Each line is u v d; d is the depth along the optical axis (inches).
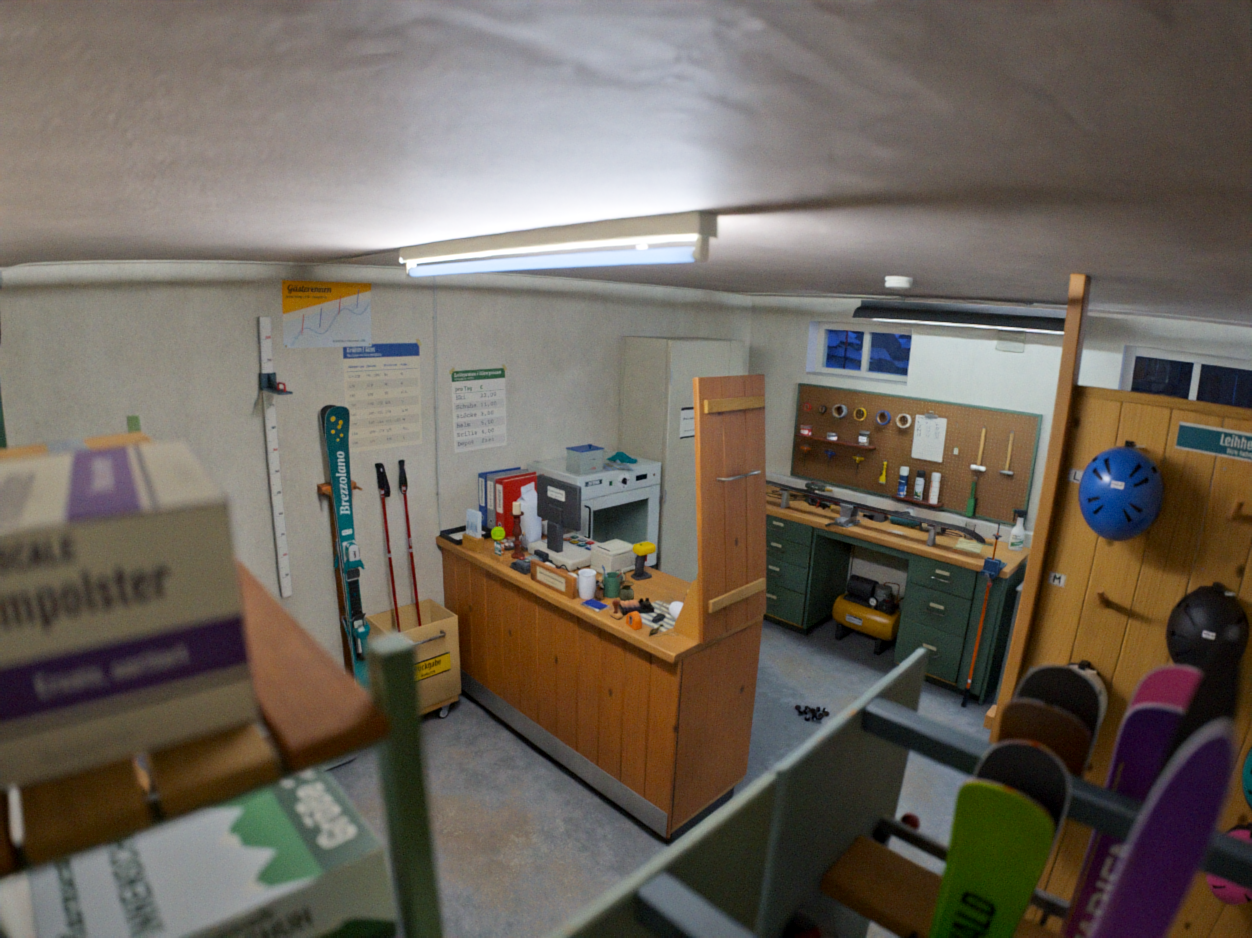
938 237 53.69
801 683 159.60
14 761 13.77
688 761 104.28
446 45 18.48
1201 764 12.02
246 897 20.44
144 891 19.83
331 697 19.63
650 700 102.65
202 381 102.84
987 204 37.98
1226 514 62.89
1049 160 26.68
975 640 148.47
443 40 18.08
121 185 35.46
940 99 21.05
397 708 19.22
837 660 171.16
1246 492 61.32
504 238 65.99
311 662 21.55
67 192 35.40
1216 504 63.63
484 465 147.04
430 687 133.12
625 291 166.76
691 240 67.96
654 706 102.21
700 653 100.43
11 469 18.66
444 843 104.64
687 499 172.71
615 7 15.95
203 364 102.42
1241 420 60.82
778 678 161.69
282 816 24.52
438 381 134.86
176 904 19.59
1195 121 18.56
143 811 14.29
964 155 27.80
